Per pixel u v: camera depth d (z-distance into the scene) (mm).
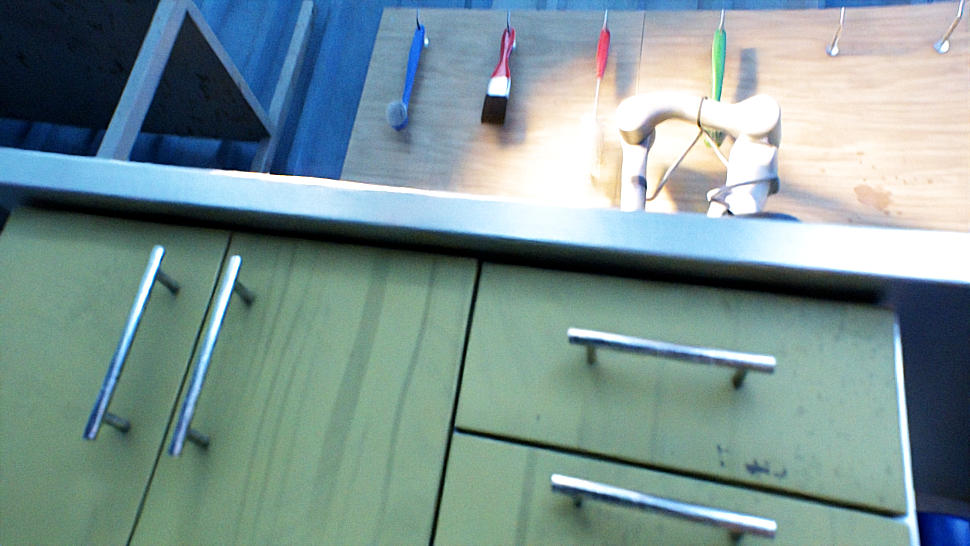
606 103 1372
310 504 586
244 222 704
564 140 1358
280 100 1509
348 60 1609
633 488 540
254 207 681
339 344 639
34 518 632
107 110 1535
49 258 744
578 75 1411
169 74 1364
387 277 657
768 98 1097
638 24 1430
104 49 1344
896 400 529
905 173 1196
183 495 612
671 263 586
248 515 593
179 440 586
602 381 577
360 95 1562
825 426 531
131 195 717
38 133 1685
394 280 654
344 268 670
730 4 1447
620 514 535
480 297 629
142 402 656
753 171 1036
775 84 1312
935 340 604
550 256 621
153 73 1122
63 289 725
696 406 554
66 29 1320
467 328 625
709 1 1442
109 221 749
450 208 637
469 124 1419
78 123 1615
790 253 557
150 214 738
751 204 964
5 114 1659
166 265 712
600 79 1397
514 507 552
